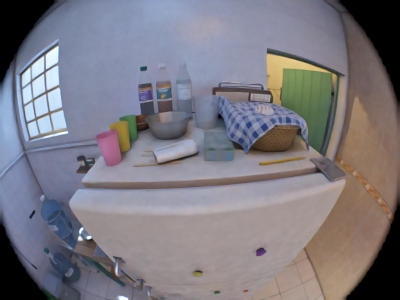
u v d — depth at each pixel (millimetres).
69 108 786
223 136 393
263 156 359
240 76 793
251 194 253
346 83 772
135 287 343
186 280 405
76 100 771
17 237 471
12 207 547
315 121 1253
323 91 1052
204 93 833
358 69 583
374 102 511
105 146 311
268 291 1051
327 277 811
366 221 577
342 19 448
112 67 715
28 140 869
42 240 870
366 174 674
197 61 747
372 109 553
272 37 673
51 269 788
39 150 864
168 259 313
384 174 456
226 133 412
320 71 1011
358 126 756
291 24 611
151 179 295
